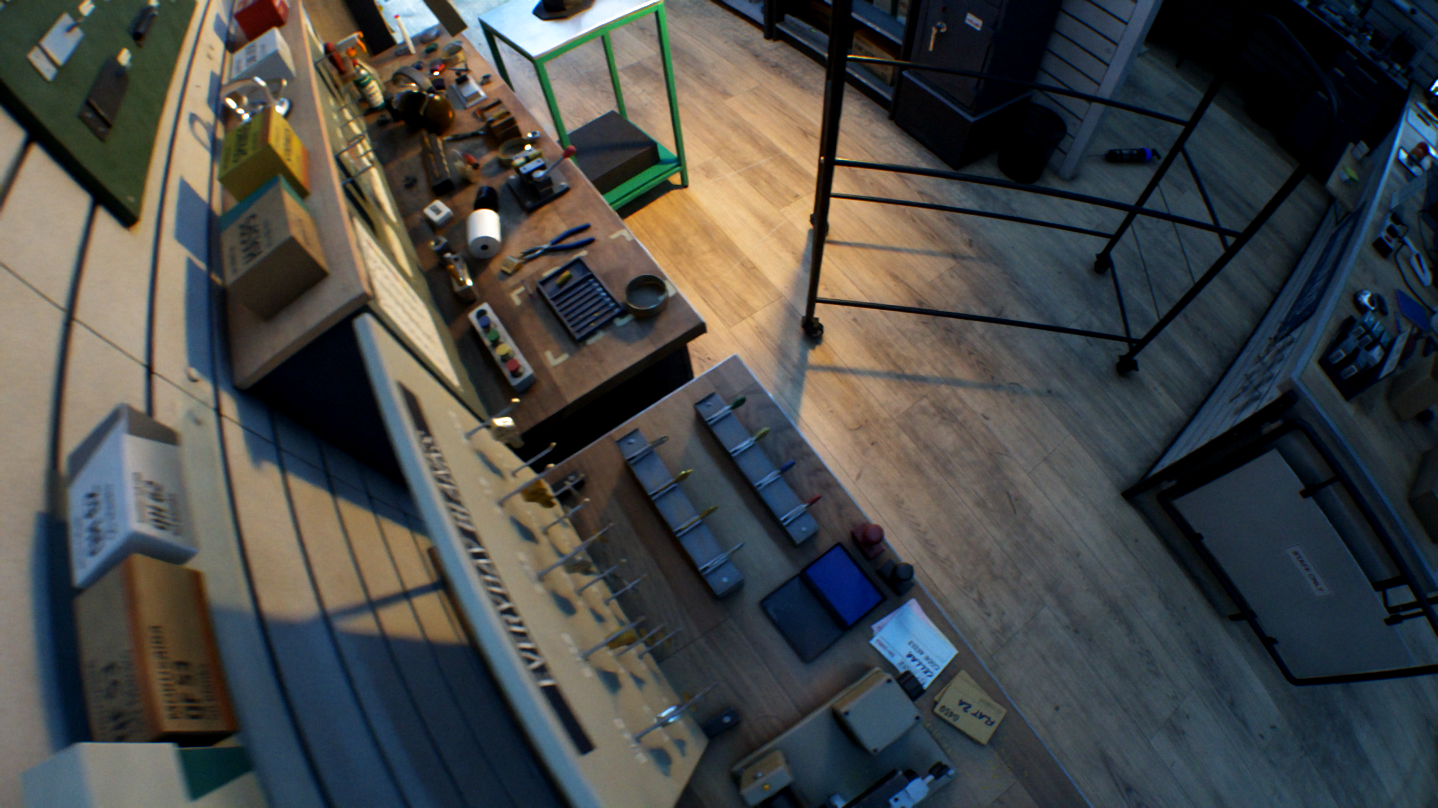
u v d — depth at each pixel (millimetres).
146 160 461
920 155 2370
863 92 2573
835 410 1865
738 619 765
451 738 546
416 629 642
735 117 2540
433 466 374
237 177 562
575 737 297
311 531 542
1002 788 627
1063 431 1772
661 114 2586
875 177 2317
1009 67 1902
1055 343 1920
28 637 161
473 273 1119
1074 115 2036
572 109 2664
